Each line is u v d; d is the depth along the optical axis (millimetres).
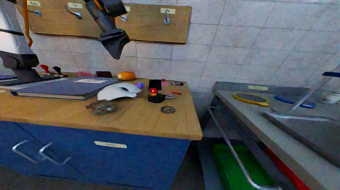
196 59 633
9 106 276
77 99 338
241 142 1036
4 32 342
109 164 435
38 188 723
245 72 657
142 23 528
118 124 237
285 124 317
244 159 853
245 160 845
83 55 675
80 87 400
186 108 336
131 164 414
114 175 532
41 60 722
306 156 229
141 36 564
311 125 347
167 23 517
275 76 658
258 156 323
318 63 591
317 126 344
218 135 1096
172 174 448
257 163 808
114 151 351
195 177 861
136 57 656
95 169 495
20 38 371
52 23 561
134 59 664
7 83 392
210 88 751
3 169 819
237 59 613
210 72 676
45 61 724
